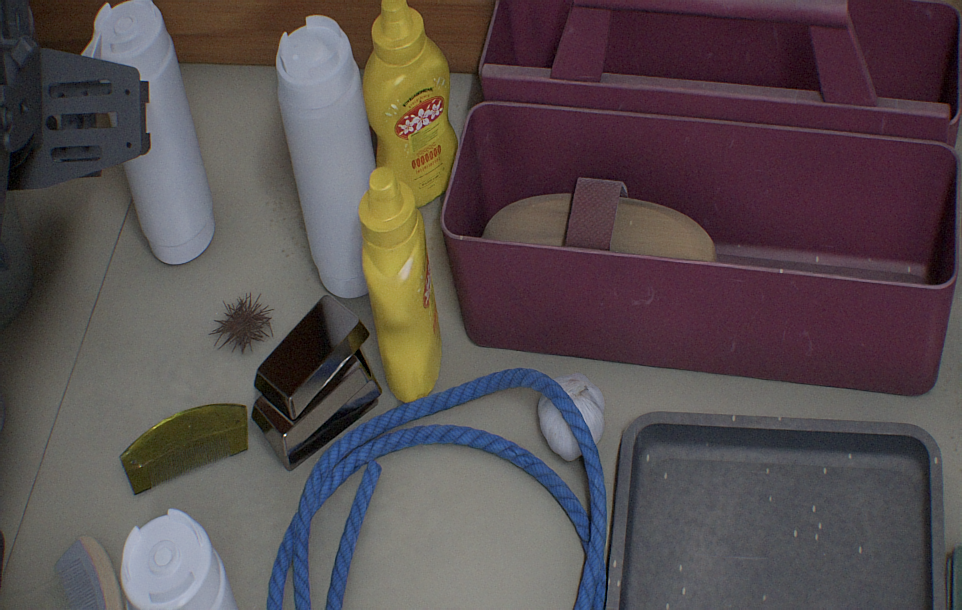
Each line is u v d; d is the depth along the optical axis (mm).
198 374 1282
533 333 1236
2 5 897
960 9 1316
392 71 1265
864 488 1147
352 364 1216
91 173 979
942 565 1081
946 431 1171
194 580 944
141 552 960
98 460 1246
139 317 1324
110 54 1218
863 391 1200
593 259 1166
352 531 1168
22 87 859
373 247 1160
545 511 1174
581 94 1236
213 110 1452
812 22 1140
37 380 1298
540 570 1147
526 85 1243
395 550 1170
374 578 1158
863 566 1112
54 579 1188
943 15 1272
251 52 1468
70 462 1248
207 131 1438
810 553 1123
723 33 1333
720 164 1241
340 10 1419
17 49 852
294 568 1154
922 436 1141
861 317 1143
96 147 950
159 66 1235
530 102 1253
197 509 1209
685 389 1220
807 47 1321
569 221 1218
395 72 1265
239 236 1361
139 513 1213
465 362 1258
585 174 1278
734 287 1152
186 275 1343
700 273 1151
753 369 1207
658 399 1218
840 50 1155
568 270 1180
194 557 954
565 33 1203
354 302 1306
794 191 1239
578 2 1176
